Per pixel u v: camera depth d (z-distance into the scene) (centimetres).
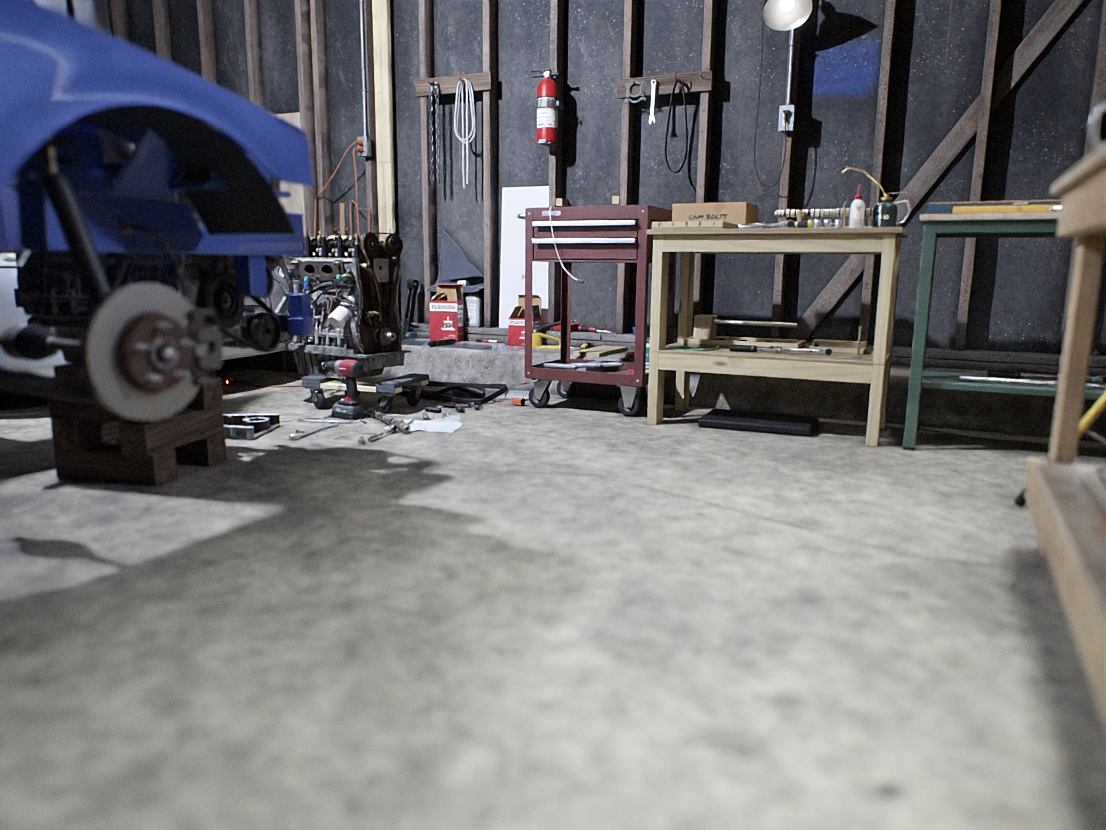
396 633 137.1
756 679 123.0
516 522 197.0
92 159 173.9
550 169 428.5
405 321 476.0
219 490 221.9
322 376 347.4
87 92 138.3
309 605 147.9
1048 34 331.0
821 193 380.8
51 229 166.7
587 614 145.3
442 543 181.6
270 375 449.8
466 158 459.5
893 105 361.7
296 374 455.0
